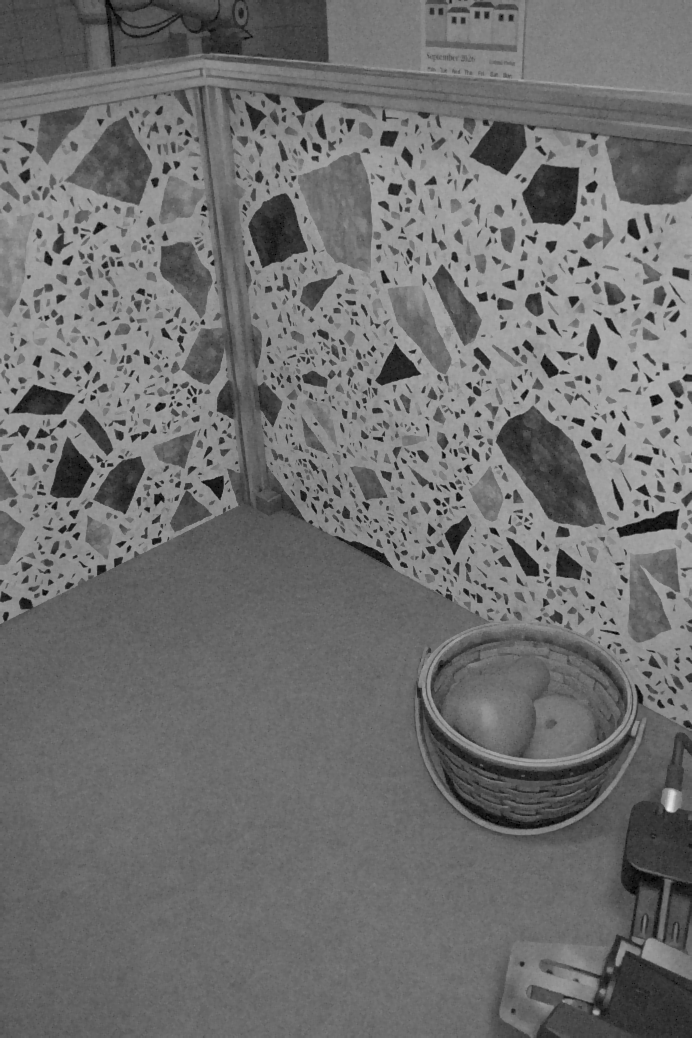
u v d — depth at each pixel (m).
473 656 1.006
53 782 0.993
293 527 1.388
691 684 0.985
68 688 1.115
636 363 0.876
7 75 3.173
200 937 0.833
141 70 1.055
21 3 3.122
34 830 0.941
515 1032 0.749
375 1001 0.776
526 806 0.875
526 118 0.822
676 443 0.879
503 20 1.440
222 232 1.211
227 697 1.089
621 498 0.953
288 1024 0.763
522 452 1.026
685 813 0.534
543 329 0.938
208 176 1.187
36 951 0.829
